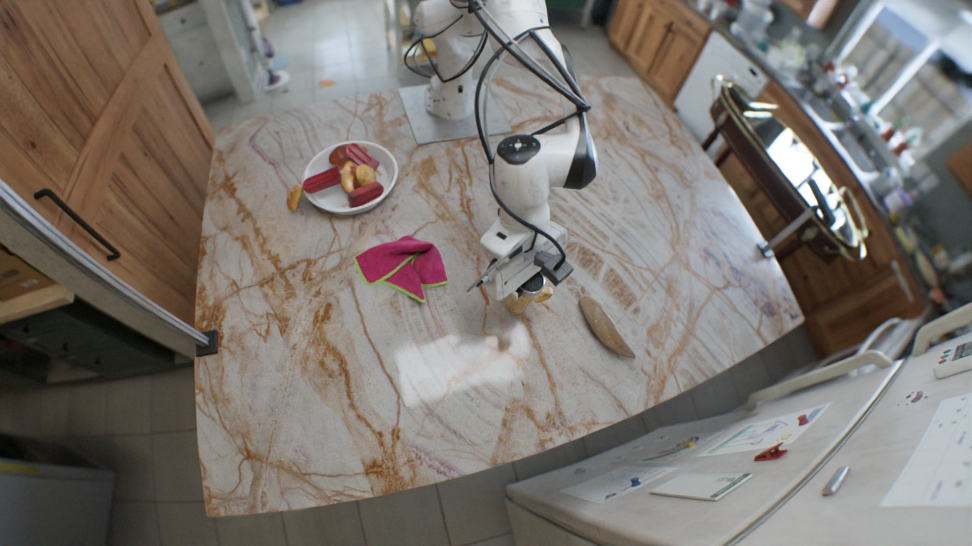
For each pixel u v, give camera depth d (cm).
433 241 90.9
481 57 269.6
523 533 104.8
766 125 123.4
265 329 79.9
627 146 110.1
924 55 61.1
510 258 58.6
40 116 48.7
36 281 66.8
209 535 117.9
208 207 96.6
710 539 28.2
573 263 88.4
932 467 10.7
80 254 39.4
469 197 97.5
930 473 10.4
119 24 74.1
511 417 71.6
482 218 94.3
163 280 101.4
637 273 87.3
